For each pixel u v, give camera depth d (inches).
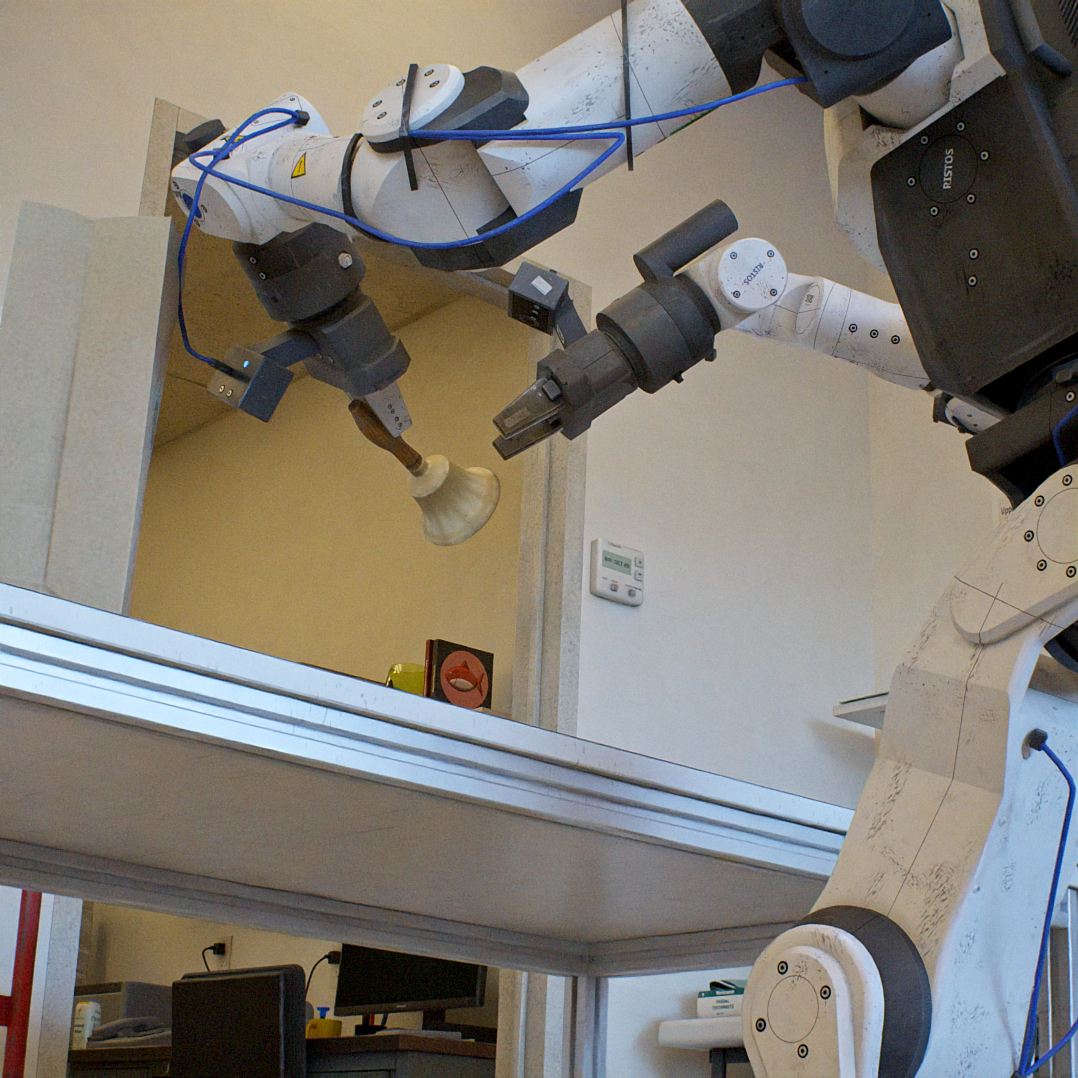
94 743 56.07
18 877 72.22
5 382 52.68
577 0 143.93
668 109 48.61
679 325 66.01
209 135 59.35
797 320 69.55
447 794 53.01
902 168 50.38
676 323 65.98
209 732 47.81
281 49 123.05
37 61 110.21
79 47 112.44
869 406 156.07
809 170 158.54
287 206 55.06
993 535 47.18
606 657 129.68
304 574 216.05
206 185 56.05
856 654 147.57
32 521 51.70
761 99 156.48
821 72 47.08
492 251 50.77
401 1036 142.42
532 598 129.92
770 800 61.35
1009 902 47.51
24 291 53.71
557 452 132.69
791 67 49.03
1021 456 48.26
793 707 141.22
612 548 131.02
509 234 50.17
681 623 135.33
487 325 200.93
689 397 141.55
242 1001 153.31
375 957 174.75
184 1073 157.42
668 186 145.75
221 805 63.87
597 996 91.73
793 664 142.34
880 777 49.43
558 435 133.09
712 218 67.28
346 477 214.47
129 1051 171.73
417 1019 180.48
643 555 132.93
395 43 130.04
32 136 108.84
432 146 49.25
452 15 134.43
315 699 50.00
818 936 47.53
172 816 66.15
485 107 48.13
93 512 52.07
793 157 157.47
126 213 112.04
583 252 137.61
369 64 127.95
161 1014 193.13
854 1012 46.03
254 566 225.03
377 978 173.49
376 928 83.84
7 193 106.87
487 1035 160.81
